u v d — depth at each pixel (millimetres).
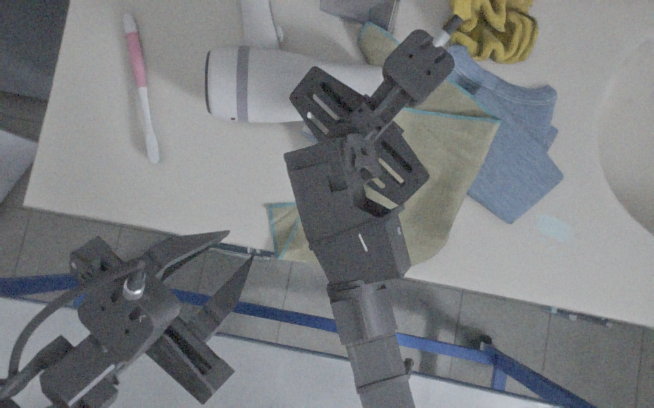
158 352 451
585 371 1516
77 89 720
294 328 1523
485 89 695
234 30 728
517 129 689
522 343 1522
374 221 419
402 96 487
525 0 716
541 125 707
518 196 689
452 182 680
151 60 724
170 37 727
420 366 1516
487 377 1513
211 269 1535
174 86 721
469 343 1521
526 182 691
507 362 1246
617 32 729
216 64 634
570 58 726
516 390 1511
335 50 726
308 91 541
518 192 689
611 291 701
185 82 722
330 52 726
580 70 725
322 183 428
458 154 682
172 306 362
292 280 1534
